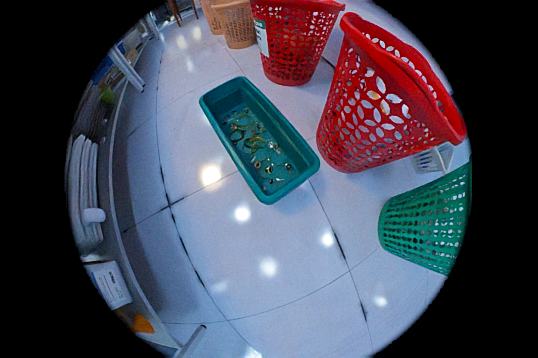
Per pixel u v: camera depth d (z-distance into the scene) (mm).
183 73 750
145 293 440
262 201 402
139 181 582
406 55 192
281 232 534
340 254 508
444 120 86
